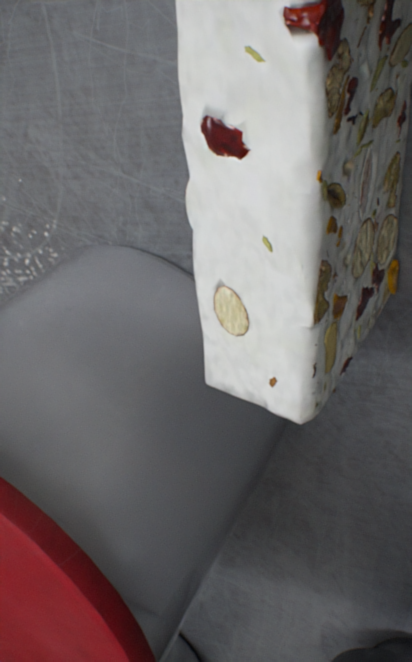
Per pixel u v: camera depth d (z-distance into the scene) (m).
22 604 0.284
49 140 0.324
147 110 0.292
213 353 0.263
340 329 0.255
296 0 0.183
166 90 0.283
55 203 0.343
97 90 0.298
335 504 0.366
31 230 0.361
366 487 0.349
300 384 0.250
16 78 0.314
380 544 0.366
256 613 0.452
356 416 0.328
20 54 0.306
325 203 0.216
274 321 0.241
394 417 0.318
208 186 0.225
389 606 0.389
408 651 0.389
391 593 0.382
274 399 0.258
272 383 0.254
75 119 0.311
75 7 0.282
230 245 0.233
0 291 0.398
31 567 0.264
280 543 0.404
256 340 0.246
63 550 0.252
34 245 0.365
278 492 0.381
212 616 0.478
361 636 0.414
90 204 0.333
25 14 0.295
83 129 0.312
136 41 0.278
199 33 0.200
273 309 0.240
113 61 0.287
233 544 0.425
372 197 0.242
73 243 0.352
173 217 0.315
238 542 0.421
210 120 0.211
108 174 0.319
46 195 0.343
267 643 0.464
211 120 0.211
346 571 0.390
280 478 0.374
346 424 0.333
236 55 0.199
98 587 0.256
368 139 0.226
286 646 0.456
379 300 0.275
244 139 0.209
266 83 0.198
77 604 0.263
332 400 0.329
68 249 0.356
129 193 0.319
